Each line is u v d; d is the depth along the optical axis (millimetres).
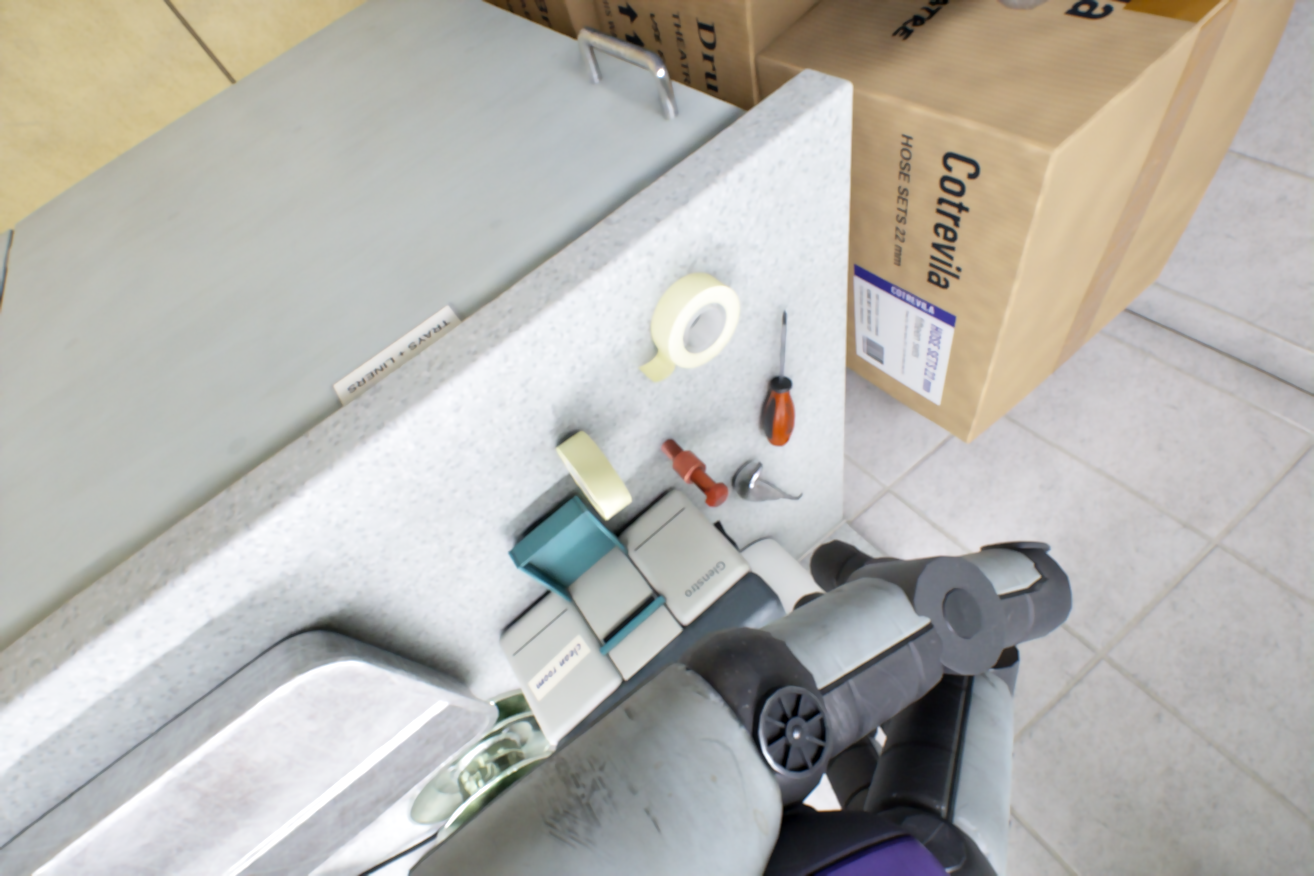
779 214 351
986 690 161
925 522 801
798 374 485
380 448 286
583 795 104
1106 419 807
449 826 476
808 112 319
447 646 425
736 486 523
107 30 746
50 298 573
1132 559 711
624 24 697
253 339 431
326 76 686
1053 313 597
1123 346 855
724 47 579
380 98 607
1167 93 429
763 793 111
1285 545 674
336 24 781
